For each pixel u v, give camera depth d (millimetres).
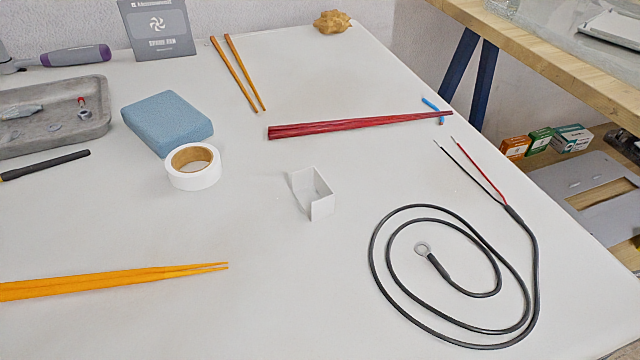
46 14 562
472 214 358
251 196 368
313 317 281
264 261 316
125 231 335
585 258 324
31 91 460
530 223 351
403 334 274
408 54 853
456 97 1005
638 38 491
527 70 1034
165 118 417
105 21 597
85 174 386
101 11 585
